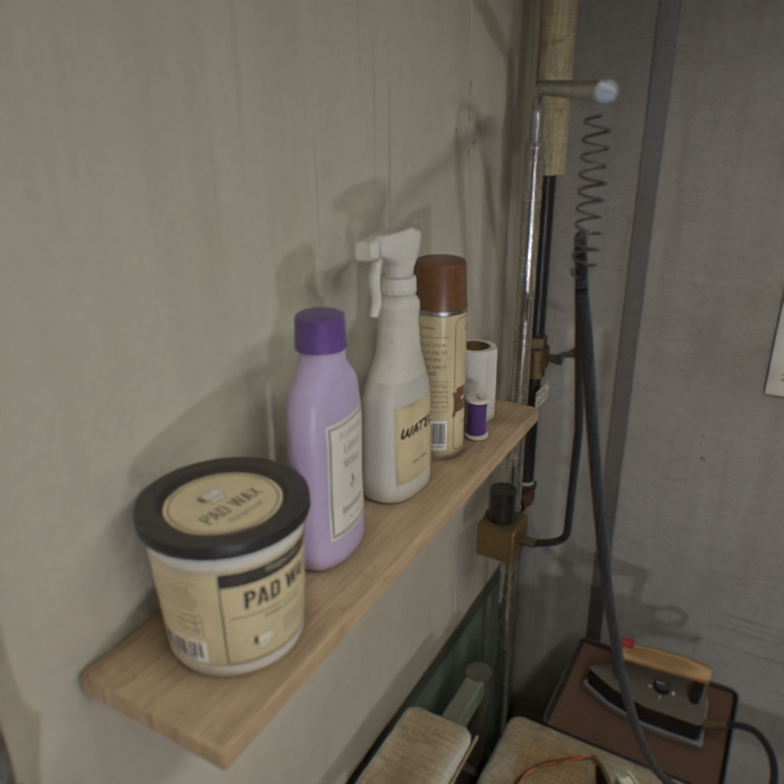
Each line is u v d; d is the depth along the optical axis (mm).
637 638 1585
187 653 564
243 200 642
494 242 1176
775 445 1304
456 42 935
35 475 508
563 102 1051
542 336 1201
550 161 1080
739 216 1207
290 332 739
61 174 483
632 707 901
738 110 1157
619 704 1309
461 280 816
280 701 559
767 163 1162
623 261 1325
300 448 637
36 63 454
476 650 1499
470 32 964
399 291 734
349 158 773
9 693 523
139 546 609
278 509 557
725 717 1311
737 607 1445
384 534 745
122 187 527
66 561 546
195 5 555
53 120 471
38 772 559
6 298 465
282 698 560
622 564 1541
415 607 1167
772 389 1270
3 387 475
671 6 1151
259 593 540
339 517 678
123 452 575
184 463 638
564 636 1680
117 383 557
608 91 571
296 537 558
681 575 1482
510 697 1823
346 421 655
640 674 1339
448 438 881
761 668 1465
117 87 508
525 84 1166
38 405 500
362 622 1008
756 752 1535
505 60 1080
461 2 927
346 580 677
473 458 893
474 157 1048
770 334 1246
